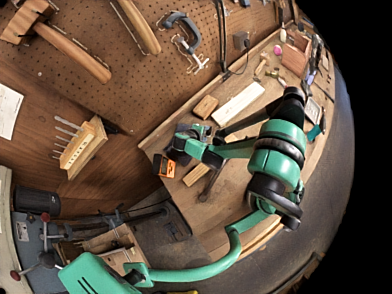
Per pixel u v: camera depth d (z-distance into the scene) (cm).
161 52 32.9
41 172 45.5
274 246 56.4
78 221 101.5
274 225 24.4
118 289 7.0
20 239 18.6
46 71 21.2
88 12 15.3
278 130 7.2
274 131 7.6
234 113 43.3
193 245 104.6
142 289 103.6
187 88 49.6
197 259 95.7
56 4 8.8
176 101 56.0
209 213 39.6
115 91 36.9
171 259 108.6
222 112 46.1
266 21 25.3
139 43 28.1
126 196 116.4
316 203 37.6
